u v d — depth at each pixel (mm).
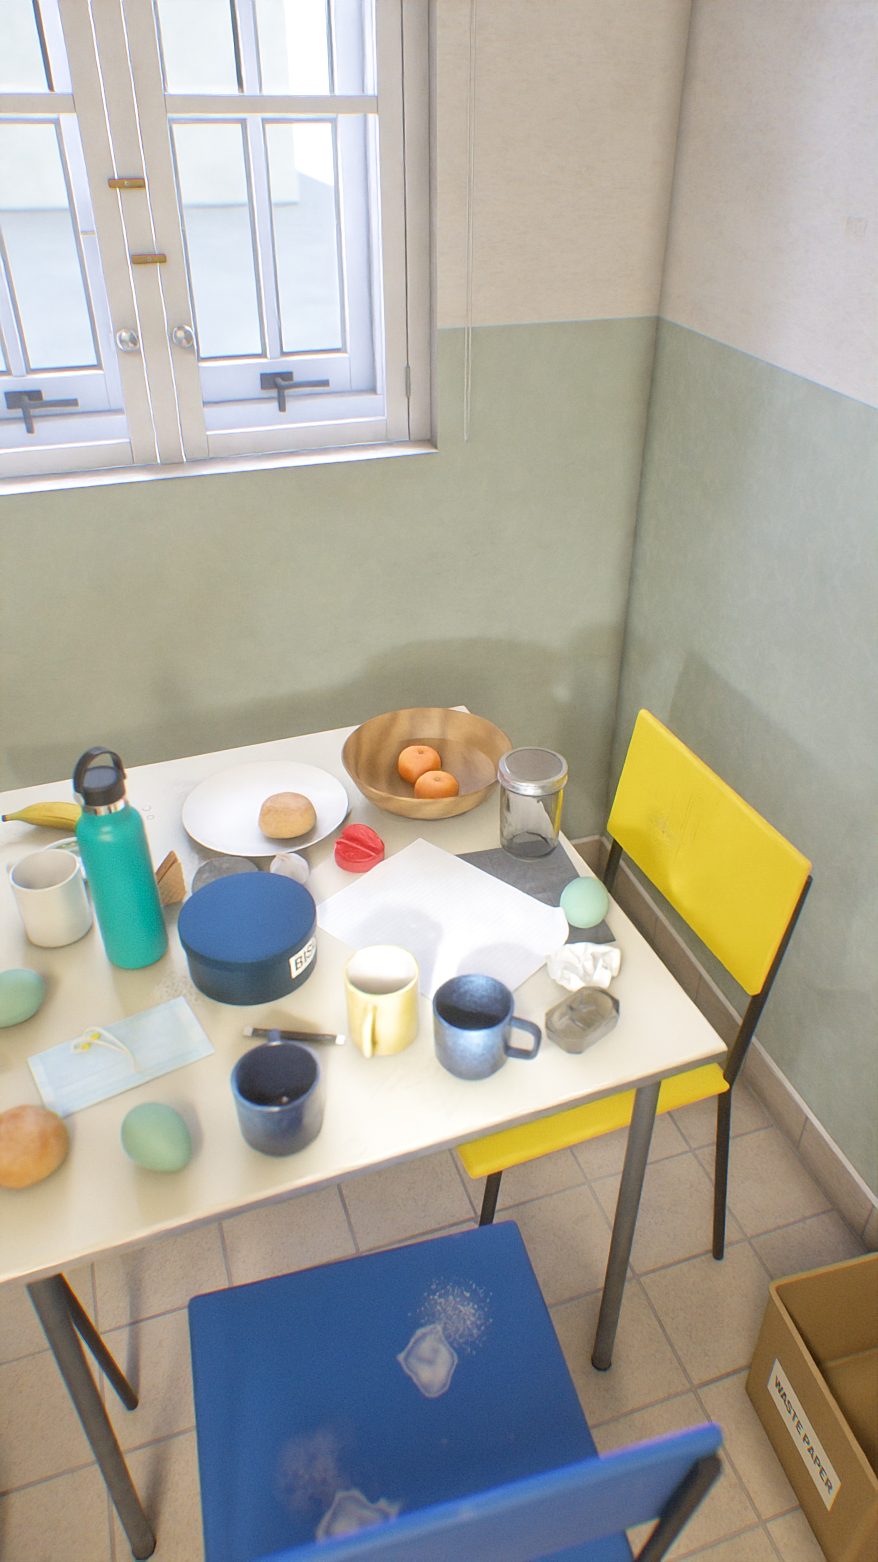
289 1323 1202
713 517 1827
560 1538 843
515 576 2071
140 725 1977
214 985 1198
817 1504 1405
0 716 1876
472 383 1832
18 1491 1466
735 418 1712
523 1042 1171
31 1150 999
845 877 1660
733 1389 1590
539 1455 1093
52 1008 1202
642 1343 1645
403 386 1858
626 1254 1436
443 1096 1109
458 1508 715
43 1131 1013
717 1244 1733
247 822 1487
